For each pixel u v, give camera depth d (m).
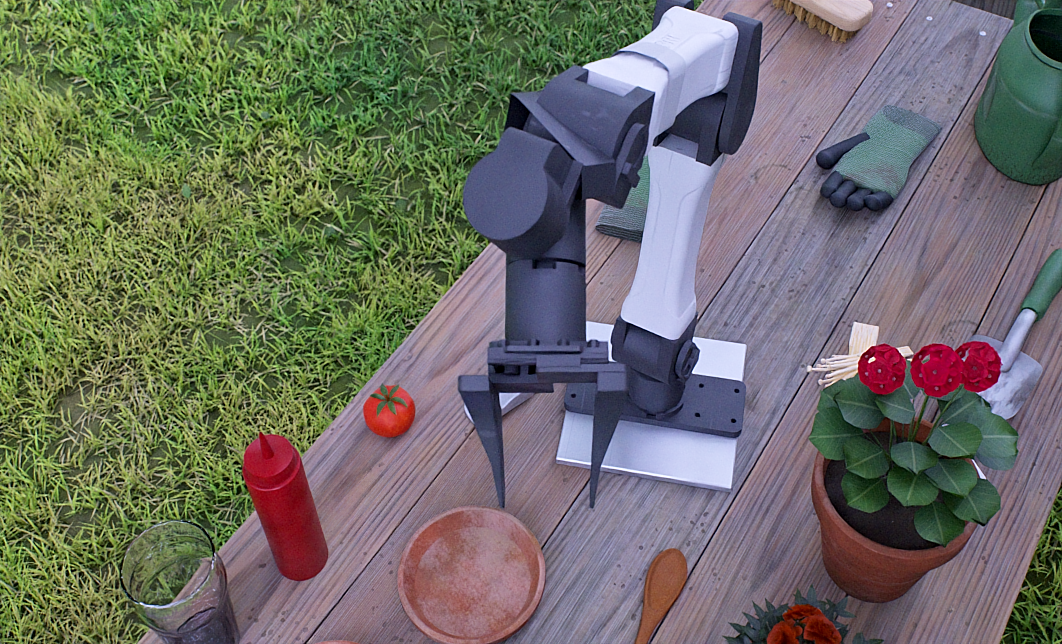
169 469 2.136
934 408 1.268
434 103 2.806
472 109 2.787
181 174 2.670
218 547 2.022
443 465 1.242
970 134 1.556
